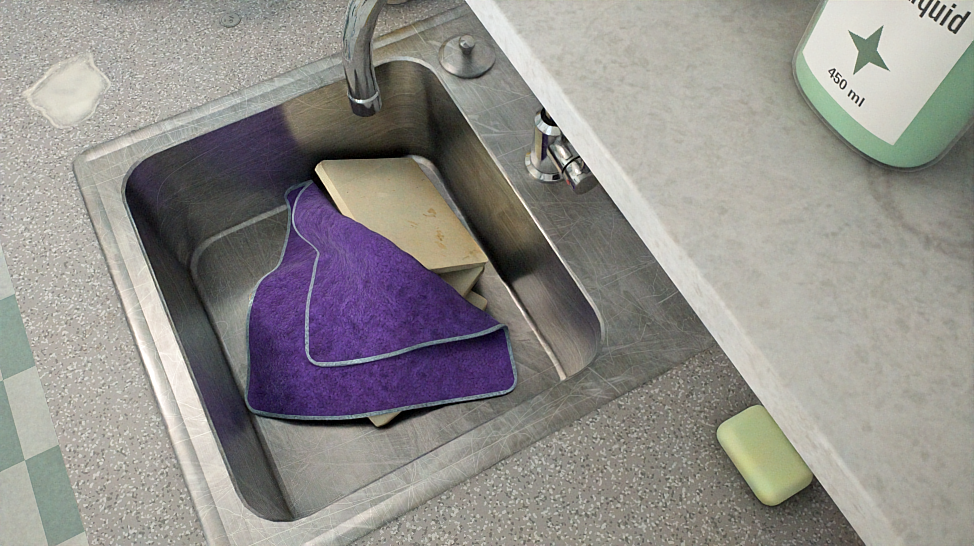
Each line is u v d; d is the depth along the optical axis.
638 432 0.710
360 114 0.614
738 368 0.292
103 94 0.889
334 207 1.021
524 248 0.875
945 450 0.258
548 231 0.807
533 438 0.703
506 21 0.349
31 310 0.760
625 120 0.322
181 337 0.759
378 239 0.869
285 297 0.914
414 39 0.930
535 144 0.800
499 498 0.681
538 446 0.703
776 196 0.305
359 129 0.982
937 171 0.312
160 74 0.903
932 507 0.250
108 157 0.844
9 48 0.920
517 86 0.898
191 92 0.891
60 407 0.715
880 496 0.251
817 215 0.301
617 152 0.314
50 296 0.768
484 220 0.961
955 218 0.302
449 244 0.938
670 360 0.740
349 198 0.936
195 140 0.865
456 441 0.702
